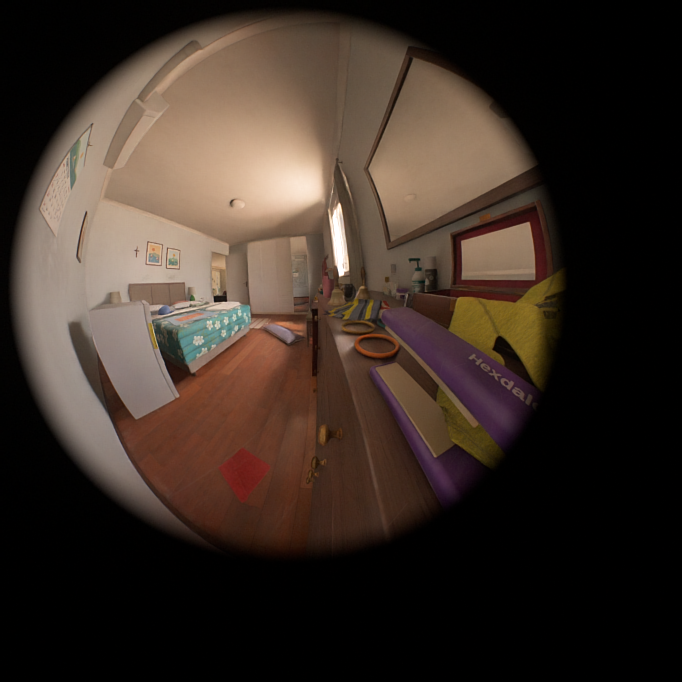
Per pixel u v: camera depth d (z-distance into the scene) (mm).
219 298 4681
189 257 2688
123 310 355
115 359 224
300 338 1847
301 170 1340
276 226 3349
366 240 904
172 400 493
